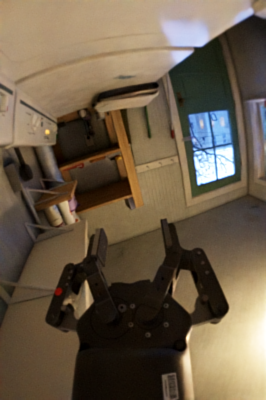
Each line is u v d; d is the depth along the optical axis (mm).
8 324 306
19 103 404
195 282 135
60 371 207
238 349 706
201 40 336
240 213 1872
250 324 805
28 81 370
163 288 114
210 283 113
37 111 577
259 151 1777
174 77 1460
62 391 175
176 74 1449
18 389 173
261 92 1342
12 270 446
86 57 375
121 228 1982
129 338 98
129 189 1446
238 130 1815
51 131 869
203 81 1524
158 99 1526
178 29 270
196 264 127
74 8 155
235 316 894
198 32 284
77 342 255
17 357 230
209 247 1548
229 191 2099
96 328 107
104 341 99
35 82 394
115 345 95
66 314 124
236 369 613
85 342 102
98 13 183
